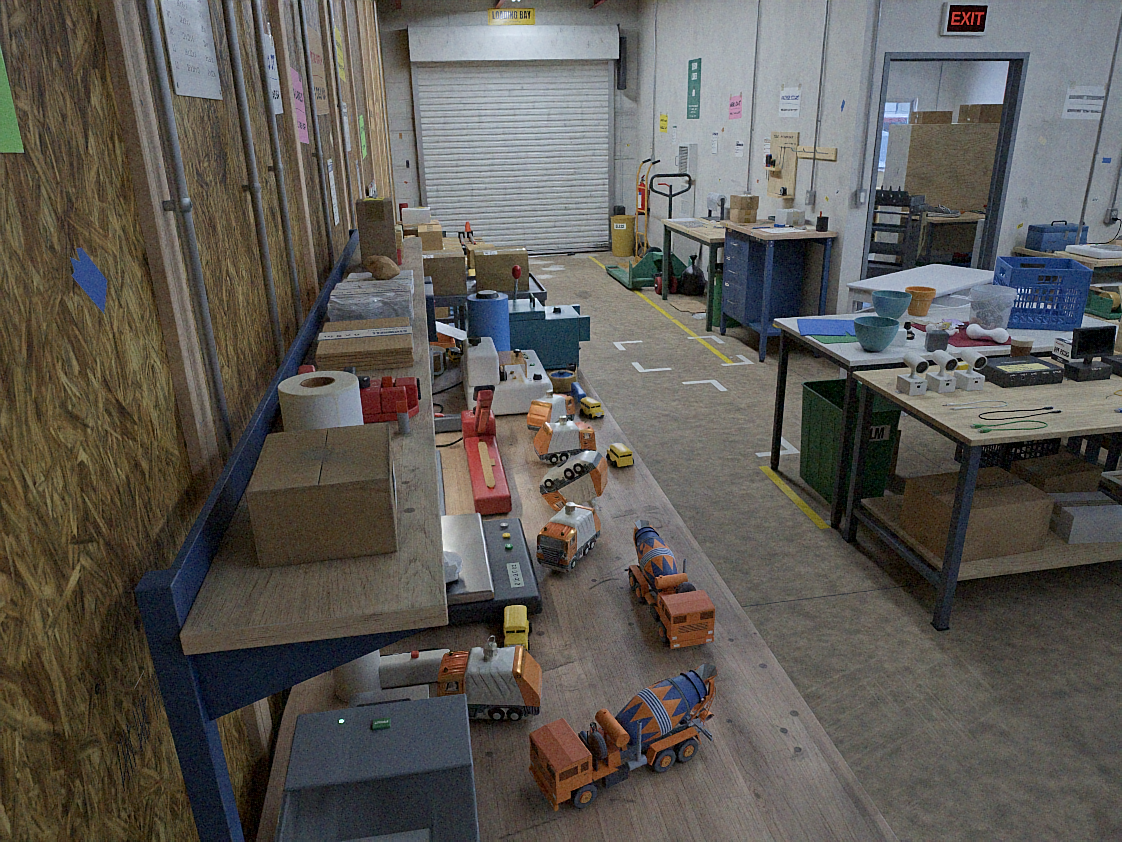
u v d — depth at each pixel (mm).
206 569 737
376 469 751
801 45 5990
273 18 1889
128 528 787
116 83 839
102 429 745
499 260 4426
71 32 742
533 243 10877
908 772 2228
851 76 5346
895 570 3219
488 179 10477
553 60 10056
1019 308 3615
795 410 4986
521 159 10469
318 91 2675
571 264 10161
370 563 745
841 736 2366
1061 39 5379
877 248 7357
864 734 2371
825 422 3718
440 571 729
